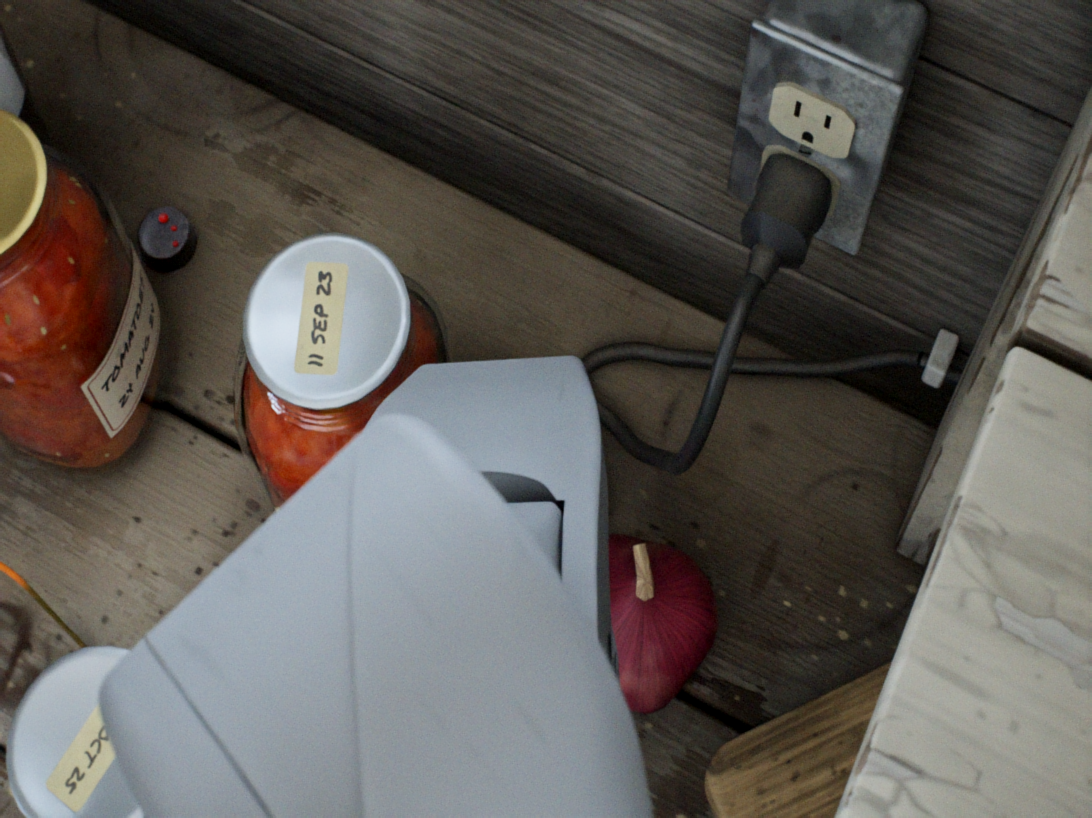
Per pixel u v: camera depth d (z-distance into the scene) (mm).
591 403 515
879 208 723
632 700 698
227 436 792
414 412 523
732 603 751
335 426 630
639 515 768
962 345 776
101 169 845
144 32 876
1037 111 625
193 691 247
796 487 771
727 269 832
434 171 910
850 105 605
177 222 819
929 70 634
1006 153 650
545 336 803
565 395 520
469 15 767
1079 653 400
